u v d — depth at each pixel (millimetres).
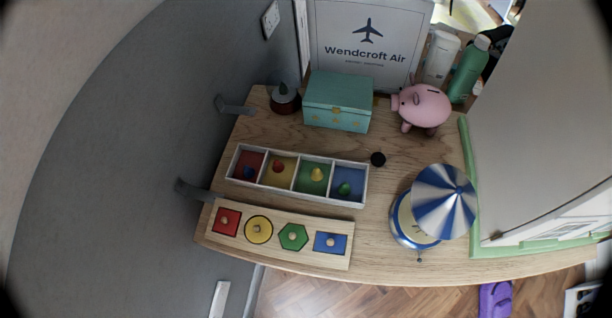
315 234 358
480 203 323
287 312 898
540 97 182
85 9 92
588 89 92
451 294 830
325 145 449
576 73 108
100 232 211
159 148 334
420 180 274
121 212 254
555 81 148
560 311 489
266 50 740
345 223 358
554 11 120
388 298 885
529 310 611
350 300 906
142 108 283
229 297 666
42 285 98
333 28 432
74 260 158
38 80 78
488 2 2679
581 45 90
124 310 229
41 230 117
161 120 330
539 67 177
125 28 200
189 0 320
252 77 672
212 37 424
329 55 497
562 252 235
